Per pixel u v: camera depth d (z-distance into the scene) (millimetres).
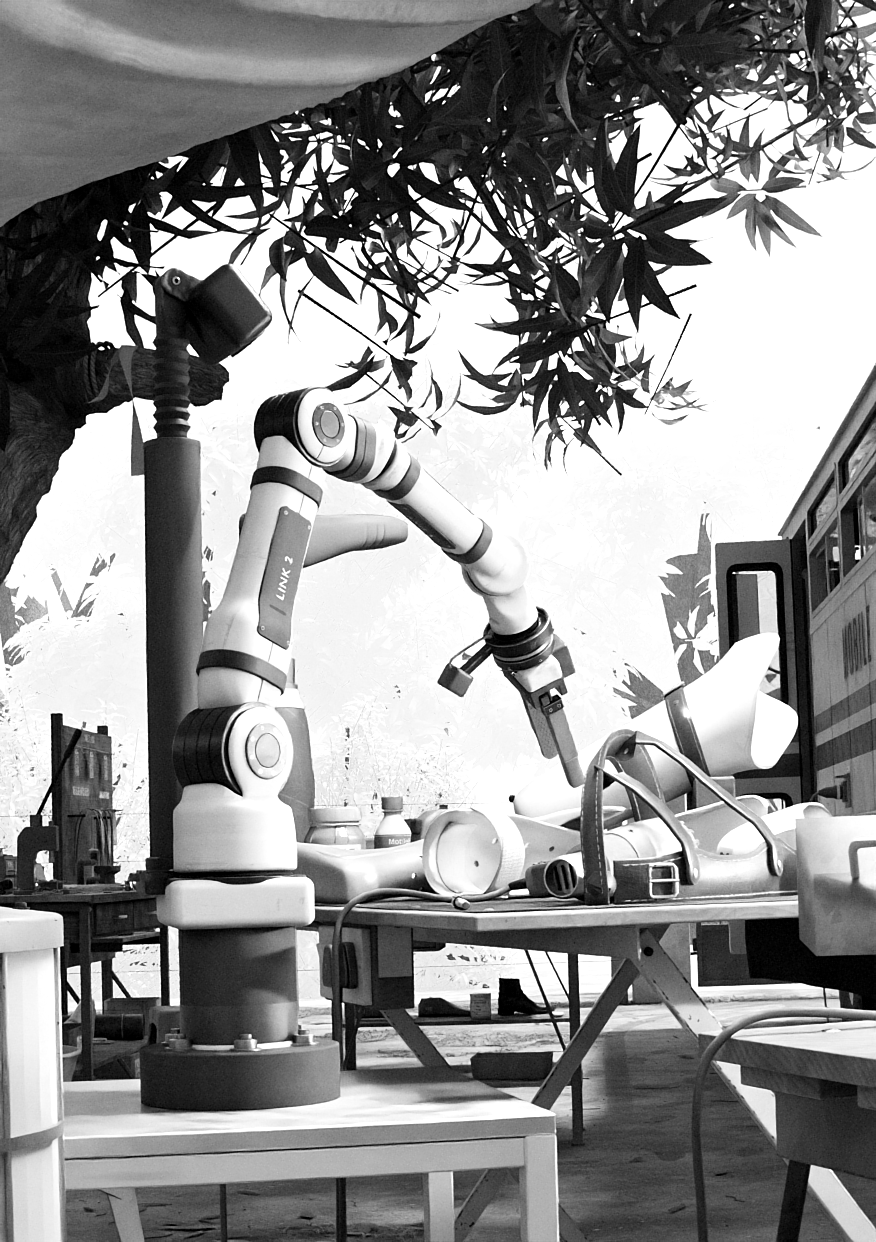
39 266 4801
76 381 4934
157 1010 7035
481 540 2093
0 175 3170
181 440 1959
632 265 6489
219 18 2847
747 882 2018
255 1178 1621
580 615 22896
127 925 7905
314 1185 6155
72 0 2708
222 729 1819
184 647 1941
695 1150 1463
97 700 18715
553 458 29849
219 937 1800
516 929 1812
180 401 1974
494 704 19860
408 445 18248
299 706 2780
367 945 2167
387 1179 6237
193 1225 5504
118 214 5241
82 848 9355
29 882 7531
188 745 1841
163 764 1929
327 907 2284
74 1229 5469
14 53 2761
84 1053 7273
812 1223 5226
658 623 30891
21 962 1320
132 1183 1602
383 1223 5471
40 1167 1326
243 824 1808
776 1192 5736
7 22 2679
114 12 2755
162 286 1982
